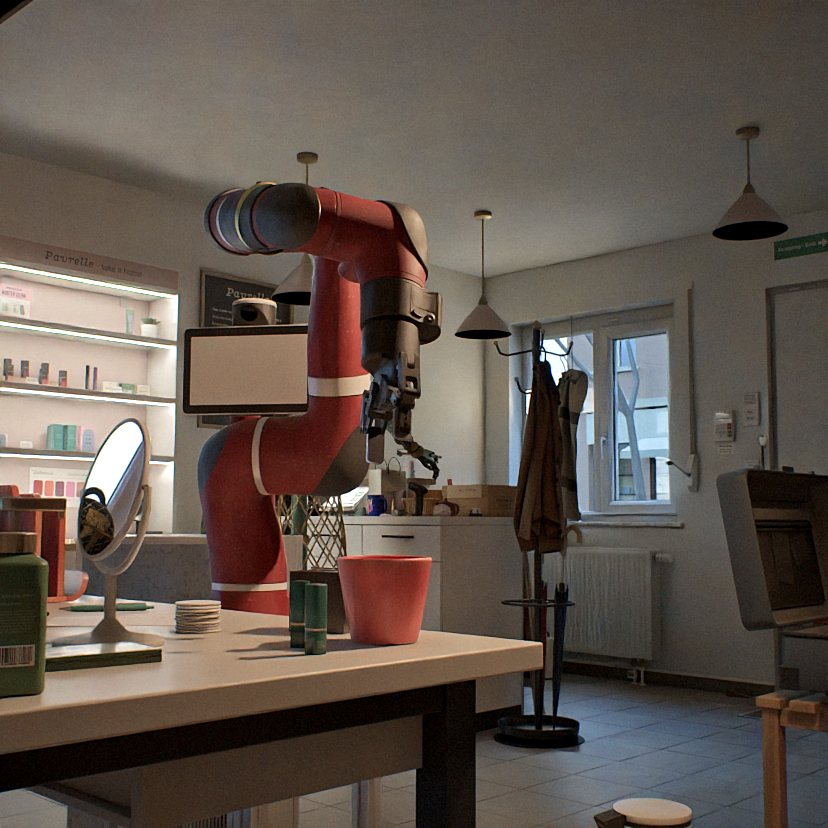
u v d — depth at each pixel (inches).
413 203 211.31
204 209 213.09
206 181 198.28
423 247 53.77
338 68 148.49
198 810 38.33
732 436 223.54
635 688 227.16
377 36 138.63
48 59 146.08
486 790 140.18
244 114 165.48
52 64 147.67
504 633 185.98
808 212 216.01
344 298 68.62
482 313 212.68
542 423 170.05
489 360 273.16
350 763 43.73
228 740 37.88
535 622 174.93
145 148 180.85
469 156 183.96
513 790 140.25
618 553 236.13
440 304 53.35
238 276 218.28
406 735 46.16
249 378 76.04
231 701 35.46
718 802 134.83
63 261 179.00
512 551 188.90
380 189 202.51
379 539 185.39
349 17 133.44
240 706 35.71
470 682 47.13
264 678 36.59
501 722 176.74
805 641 94.19
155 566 108.85
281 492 71.92
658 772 150.83
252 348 76.20
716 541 225.58
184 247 209.10
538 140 176.08
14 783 32.17
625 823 89.71
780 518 109.36
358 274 53.77
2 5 84.49
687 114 164.54
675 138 174.83
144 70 149.49
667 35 137.91
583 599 241.80
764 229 173.31
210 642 47.19
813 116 165.08
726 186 199.61
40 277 181.99
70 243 191.42
